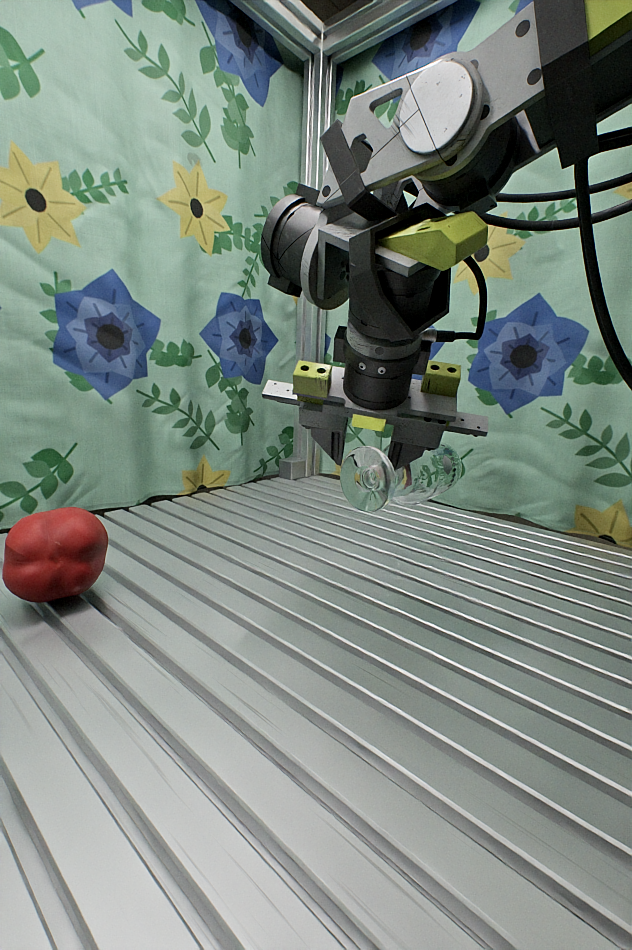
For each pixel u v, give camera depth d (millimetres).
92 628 347
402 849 196
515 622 381
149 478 689
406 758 241
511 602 415
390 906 175
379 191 322
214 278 698
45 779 221
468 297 659
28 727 252
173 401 679
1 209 482
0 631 348
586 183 269
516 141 266
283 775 228
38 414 542
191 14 604
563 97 221
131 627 353
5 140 474
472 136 239
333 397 376
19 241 498
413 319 304
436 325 711
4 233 488
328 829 202
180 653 321
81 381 580
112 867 184
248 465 814
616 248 537
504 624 377
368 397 356
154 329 650
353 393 363
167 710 268
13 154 481
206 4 617
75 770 226
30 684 301
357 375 347
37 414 541
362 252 270
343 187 277
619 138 252
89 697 276
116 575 444
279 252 329
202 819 205
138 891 176
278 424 867
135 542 517
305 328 827
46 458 558
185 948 160
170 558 478
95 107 533
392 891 180
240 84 670
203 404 727
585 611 405
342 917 174
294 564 476
